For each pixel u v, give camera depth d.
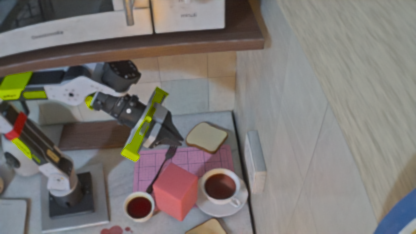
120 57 0.542
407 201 0.135
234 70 1.086
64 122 1.176
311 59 0.387
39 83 0.621
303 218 0.459
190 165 1.038
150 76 1.073
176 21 0.521
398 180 0.215
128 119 0.666
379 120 0.242
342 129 0.316
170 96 1.139
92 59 0.538
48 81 0.624
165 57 1.027
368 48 0.248
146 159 1.057
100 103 0.640
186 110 1.190
